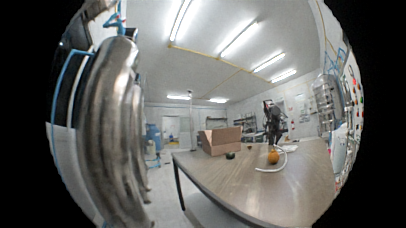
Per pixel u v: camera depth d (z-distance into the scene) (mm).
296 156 340
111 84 318
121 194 217
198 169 494
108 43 284
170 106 5936
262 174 313
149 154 3241
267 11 879
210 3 920
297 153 368
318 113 1327
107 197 142
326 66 1148
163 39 1563
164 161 2939
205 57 2298
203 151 985
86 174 118
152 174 1541
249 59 2368
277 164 353
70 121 236
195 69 2793
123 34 394
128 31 442
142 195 676
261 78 3405
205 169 489
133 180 356
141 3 657
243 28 1397
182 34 1531
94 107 236
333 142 463
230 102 6836
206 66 2687
